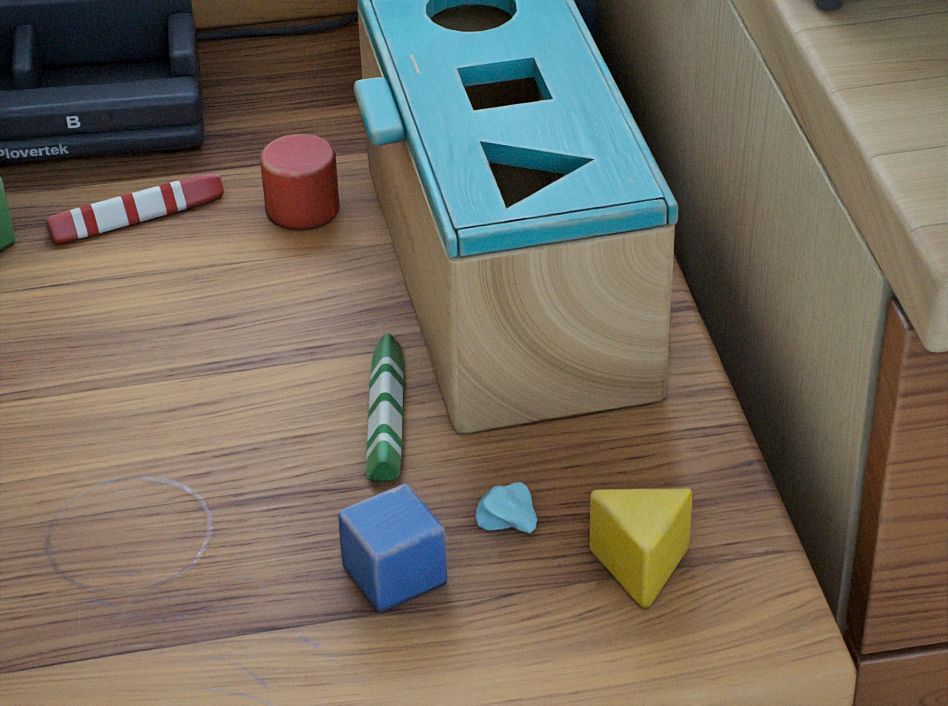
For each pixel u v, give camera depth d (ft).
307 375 2.661
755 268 2.709
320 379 2.654
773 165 2.563
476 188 2.437
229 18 3.308
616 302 2.477
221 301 2.782
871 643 2.504
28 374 2.673
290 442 2.563
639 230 2.420
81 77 3.119
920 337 2.127
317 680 2.266
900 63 2.350
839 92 2.308
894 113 2.273
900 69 2.340
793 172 2.483
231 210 2.941
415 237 2.625
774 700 2.265
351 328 2.732
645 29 3.144
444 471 2.517
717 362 2.667
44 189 2.989
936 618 2.496
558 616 2.330
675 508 2.320
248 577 2.387
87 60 3.131
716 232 2.885
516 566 2.391
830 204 2.358
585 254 2.419
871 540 2.405
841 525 2.489
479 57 2.658
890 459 2.306
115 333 2.734
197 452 2.553
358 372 2.663
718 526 2.435
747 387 2.834
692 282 3.065
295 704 2.241
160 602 2.360
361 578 2.345
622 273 2.450
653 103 3.157
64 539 2.442
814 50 2.377
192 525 2.455
